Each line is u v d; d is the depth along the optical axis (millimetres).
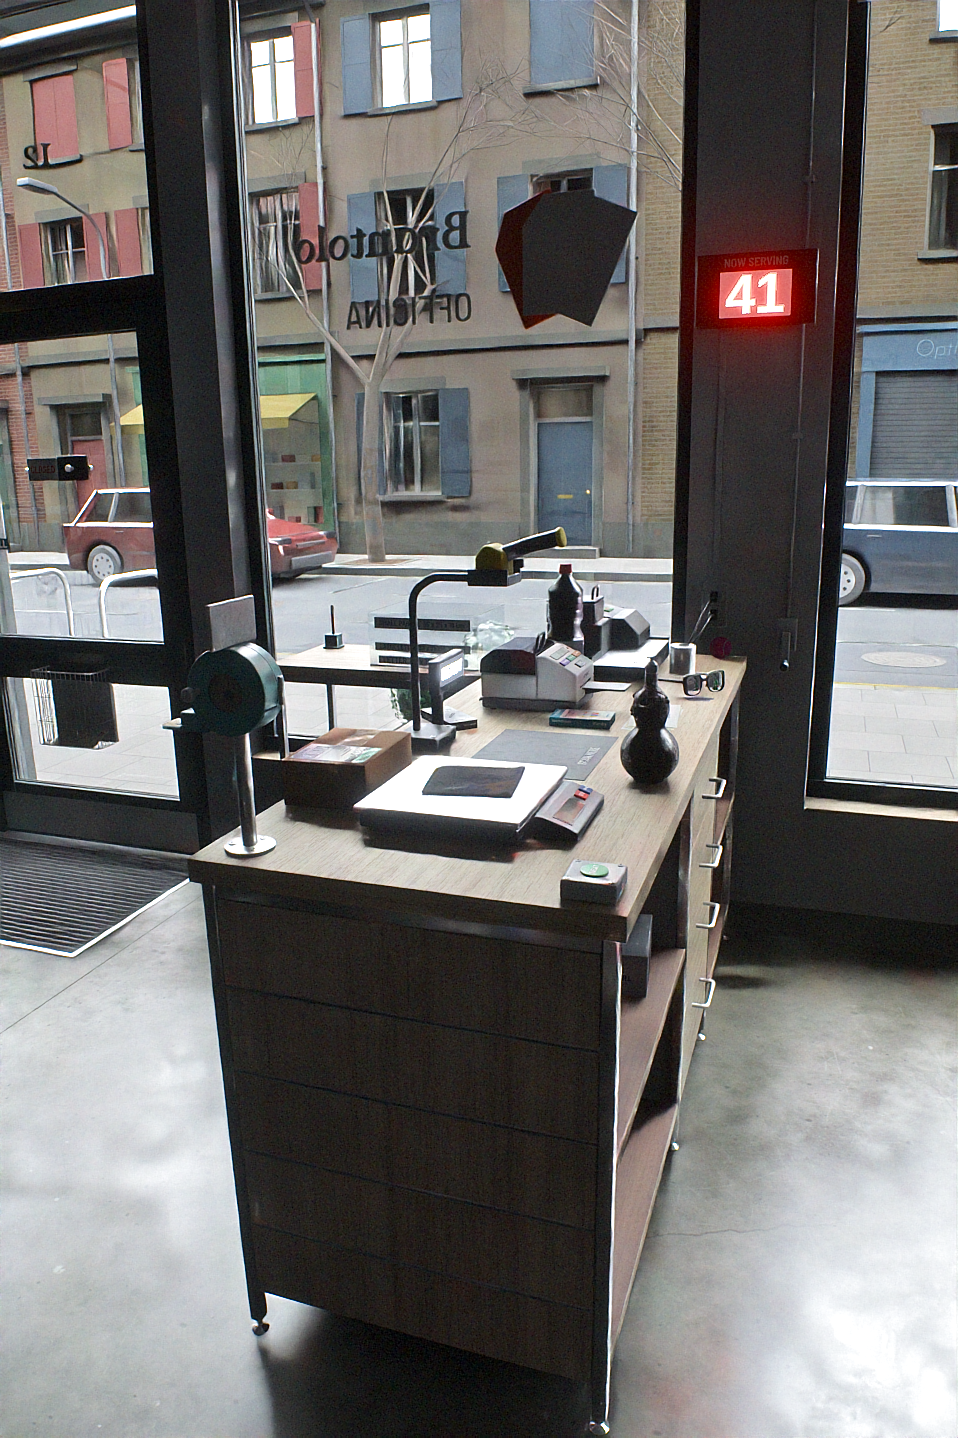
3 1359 1708
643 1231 1839
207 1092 2492
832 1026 2740
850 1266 1899
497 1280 1554
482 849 1543
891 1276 1870
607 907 1333
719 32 2675
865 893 3152
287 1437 1568
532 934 1375
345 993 1506
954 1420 1564
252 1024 1583
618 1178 1982
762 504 2961
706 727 2232
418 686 2106
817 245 2736
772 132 2698
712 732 2197
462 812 1568
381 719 6202
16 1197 2116
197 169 3272
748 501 2972
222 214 3375
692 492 3019
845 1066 2553
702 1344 1735
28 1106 2432
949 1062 2554
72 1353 1724
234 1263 1937
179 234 3352
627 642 2856
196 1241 1995
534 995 1398
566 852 1526
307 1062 1565
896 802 3157
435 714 2181
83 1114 2403
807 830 3163
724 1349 1723
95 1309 1822
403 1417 1604
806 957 3131
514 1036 1425
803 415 2861
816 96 2640
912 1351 1701
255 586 3725
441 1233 1566
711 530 3029
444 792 1651
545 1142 1455
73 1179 2174
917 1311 1786
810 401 2845
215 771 3864
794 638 2990
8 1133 2329
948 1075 2499
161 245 3386
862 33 2655
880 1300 1815
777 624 2998
